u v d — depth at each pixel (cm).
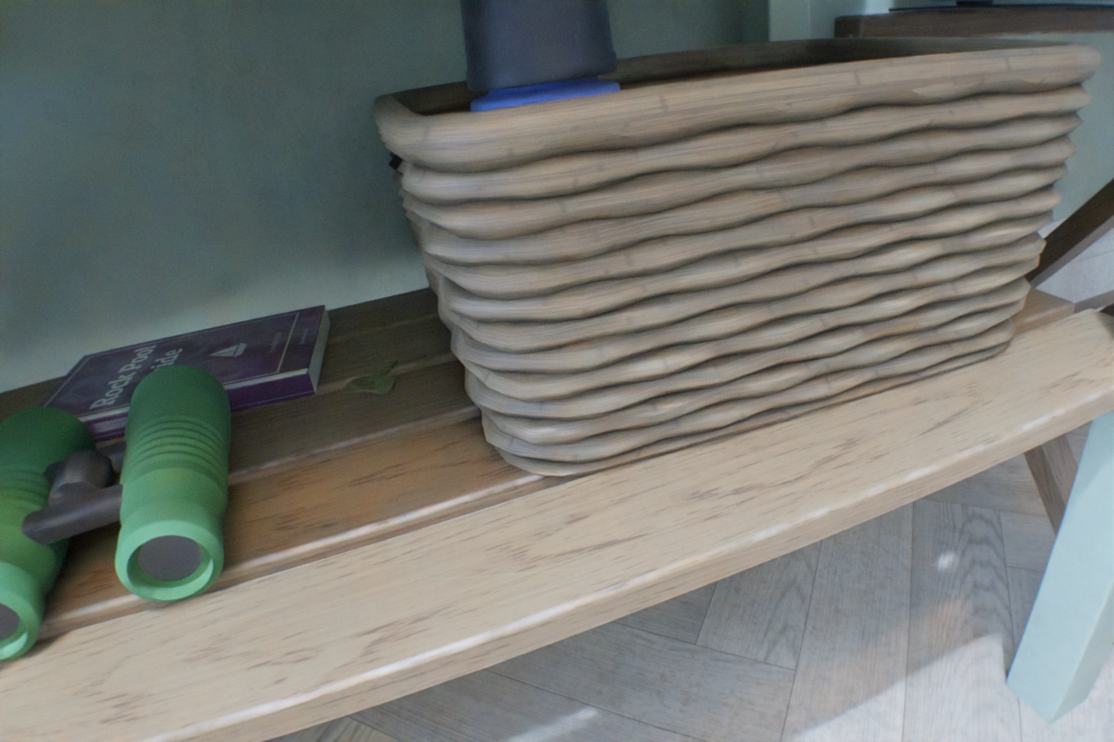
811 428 32.8
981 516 68.1
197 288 58.2
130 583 24.9
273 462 36.1
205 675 23.1
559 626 24.7
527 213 24.0
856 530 69.2
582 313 26.6
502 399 30.2
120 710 21.9
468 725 54.3
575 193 24.6
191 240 56.5
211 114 53.2
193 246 56.8
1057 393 32.6
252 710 21.7
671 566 25.7
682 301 28.0
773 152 25.9
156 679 23.1
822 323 30.9
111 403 41.2
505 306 26.7
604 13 30.0
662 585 25.7
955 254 31.9
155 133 52.2
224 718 21.4
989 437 30.2
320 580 27.2
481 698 56.6
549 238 24.8
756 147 25.0
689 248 26.5
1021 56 26.7
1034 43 33.0
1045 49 27.1
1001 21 67.7
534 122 22.3
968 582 60.6
